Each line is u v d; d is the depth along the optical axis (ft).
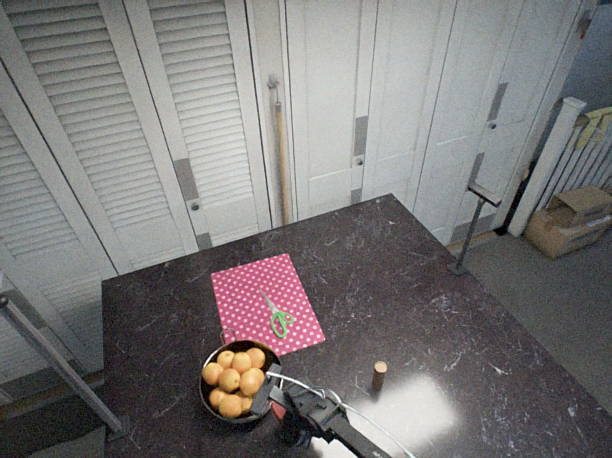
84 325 6.622
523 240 9.632
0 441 6.556
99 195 5.228
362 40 5.312
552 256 9.069
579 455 3.528
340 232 5.836
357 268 5.292
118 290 5.154
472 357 4.271
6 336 6.119
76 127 4.610
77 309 6.328
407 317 4.683
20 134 4.402
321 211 7.137
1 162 4.529
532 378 4.072
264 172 6.050
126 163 5.109
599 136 8.300
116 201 5.415
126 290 5.150
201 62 4.712
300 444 2.981
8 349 6.260
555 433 3.671
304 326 4.635
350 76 5.625
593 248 9.349
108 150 4.913
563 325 7.820
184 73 4.726
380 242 5.648
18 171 4.645
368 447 2.391
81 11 3.950
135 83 4.538
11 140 4.427
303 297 4.955
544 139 12.864
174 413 3.935
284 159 5.820
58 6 3.833
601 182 9.931
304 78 5.328
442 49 5.914
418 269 5.240
